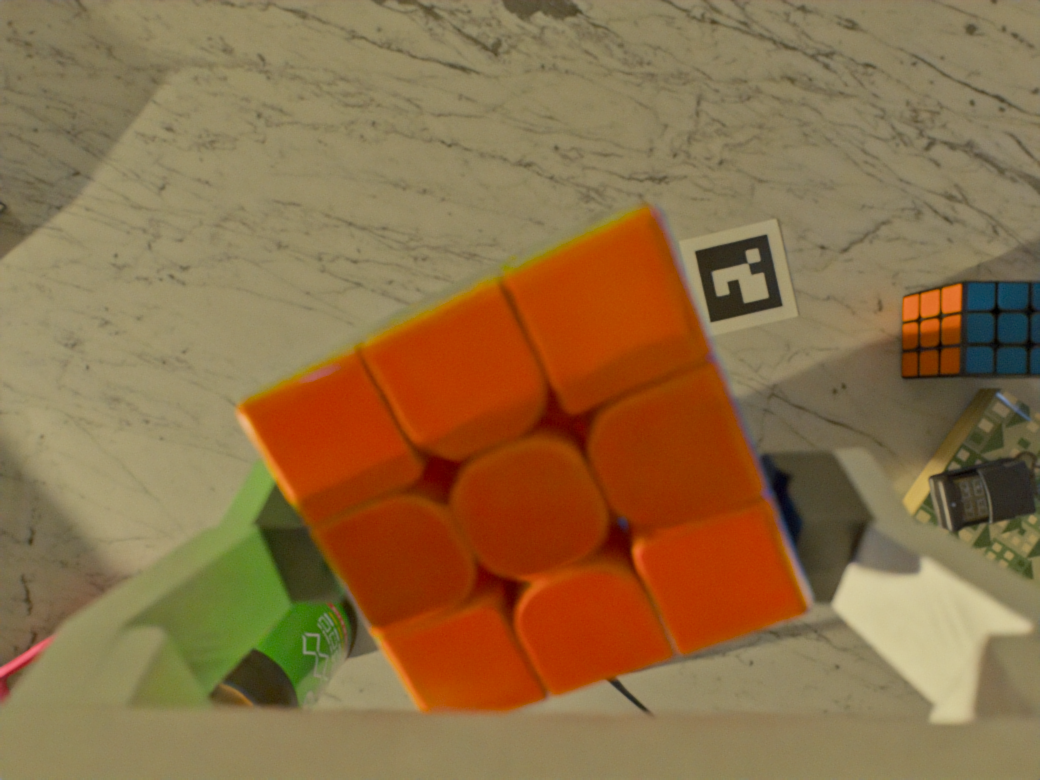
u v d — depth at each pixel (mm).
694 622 77
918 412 403
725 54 400
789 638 408
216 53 406
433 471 83
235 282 409
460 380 70
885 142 400
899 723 51
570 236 69
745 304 403
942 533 76
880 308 402
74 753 51
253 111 406
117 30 407
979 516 376
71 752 52
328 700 414
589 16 401
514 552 76
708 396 68
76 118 408
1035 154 398
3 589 416
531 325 67
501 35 403
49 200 410
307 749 51
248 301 409
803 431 405
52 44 408
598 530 74
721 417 69
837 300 402
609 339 67
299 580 92
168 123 407
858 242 401
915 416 403
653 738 50
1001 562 386
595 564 76
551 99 403
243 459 411
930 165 400
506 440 71
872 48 399
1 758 51
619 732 51
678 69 401
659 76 401
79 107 408
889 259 401
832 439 404
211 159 407
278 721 53
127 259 410
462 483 74
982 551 386
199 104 407
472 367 69
